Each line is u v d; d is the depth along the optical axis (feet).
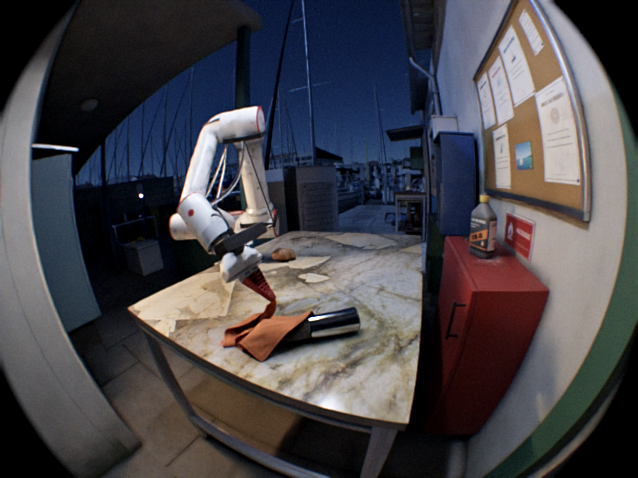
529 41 0.820
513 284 1.610
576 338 0.768
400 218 18.056
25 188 0.998
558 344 0.995
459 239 3.201
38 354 0.995
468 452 1.839
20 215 0.969
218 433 2.243
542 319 1.369
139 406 2.918
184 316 1.928
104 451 1.307
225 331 1.673
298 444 2.699
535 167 1.542
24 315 0.933
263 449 2.574
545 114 1.109
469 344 1.775
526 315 1.475
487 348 1.701
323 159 40.871
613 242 0.493
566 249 1.108
